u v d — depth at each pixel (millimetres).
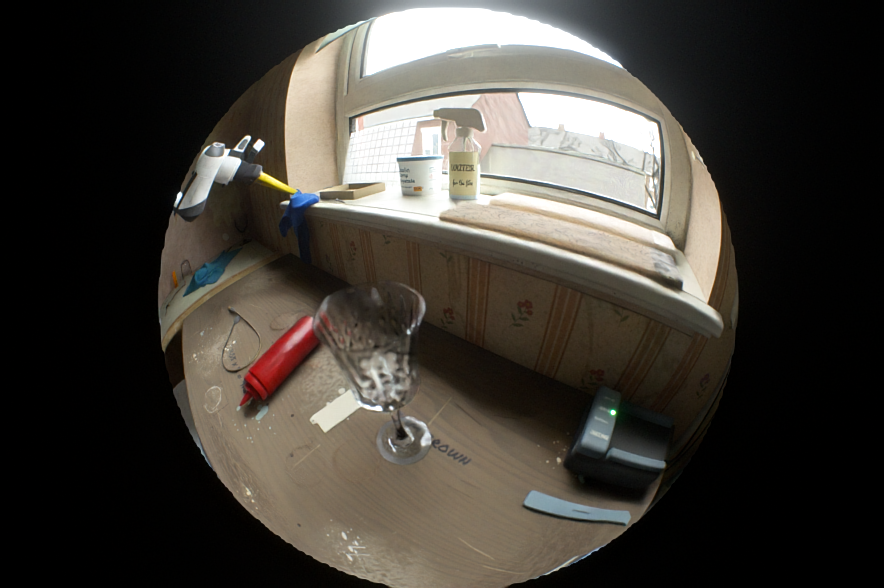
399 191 580
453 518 204
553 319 334
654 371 259
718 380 164
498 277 360
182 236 678
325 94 583
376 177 650
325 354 416
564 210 377
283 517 158
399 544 170
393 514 205
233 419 269
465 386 366
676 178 258
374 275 548
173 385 605
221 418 260
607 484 207
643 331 255
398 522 196
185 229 688
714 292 161
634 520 119
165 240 473
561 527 173
